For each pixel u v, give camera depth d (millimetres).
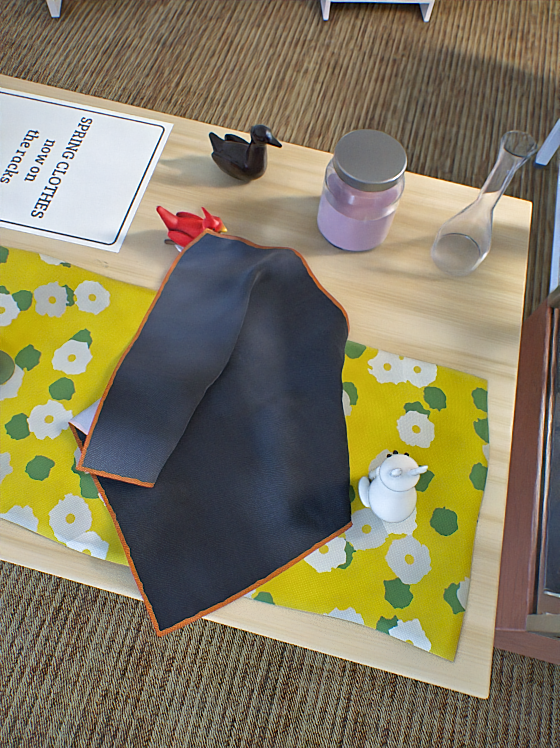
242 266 633
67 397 559
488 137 1786
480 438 567
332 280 638
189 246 612
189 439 547
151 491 519
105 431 535
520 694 1131
